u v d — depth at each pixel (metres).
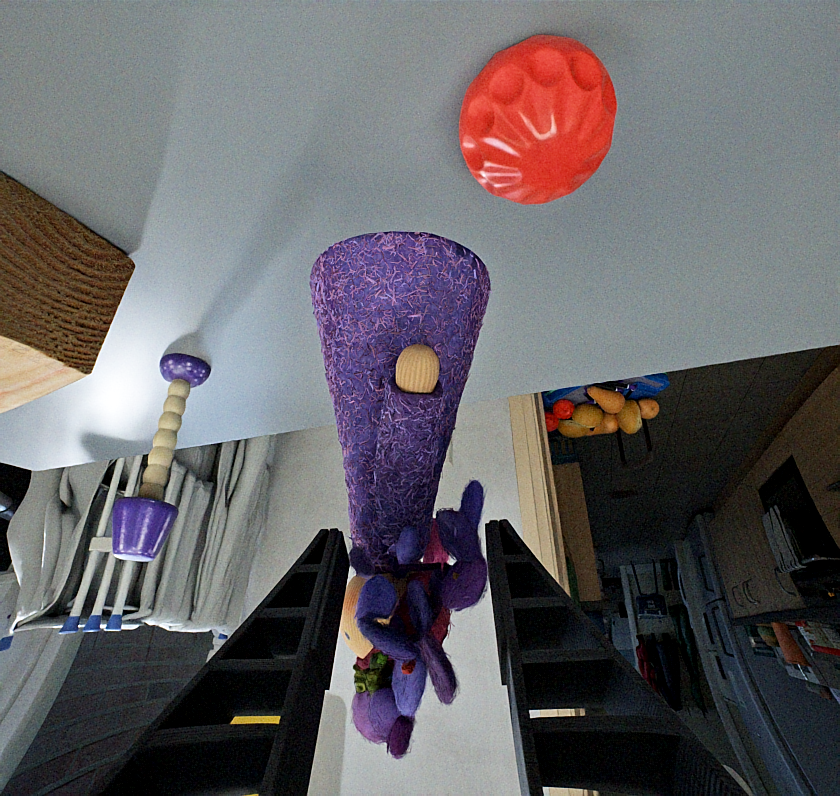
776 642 3.174
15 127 0.242
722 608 3.720
